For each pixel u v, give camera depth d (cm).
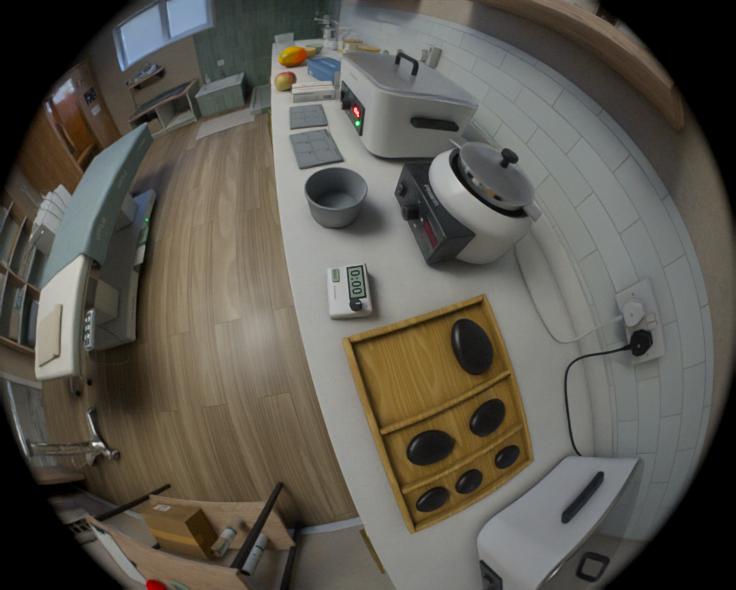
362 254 38.2
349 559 53.9
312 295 34.8
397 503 24.1
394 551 21.6
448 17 32.5
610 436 25.4
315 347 32.3
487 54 32.5
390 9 48.8
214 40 112.7
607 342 30.5
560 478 22.7
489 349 31.8
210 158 159.4
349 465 27.0
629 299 22.8
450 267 39.6
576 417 32.3
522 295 40.0
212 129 175.7
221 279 124.4
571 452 29.3
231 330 115.6
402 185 36.6
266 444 98.0
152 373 97.9
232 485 85.3
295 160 44.6
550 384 34.3
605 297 30.5
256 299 123.5
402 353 32.7
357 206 35.2
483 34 28.2
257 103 194.3
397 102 32.1
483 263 38.7
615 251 26.2
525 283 41.1
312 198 38.9
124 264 104.5
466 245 34.3
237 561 26.9
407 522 22.3
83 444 46.3
